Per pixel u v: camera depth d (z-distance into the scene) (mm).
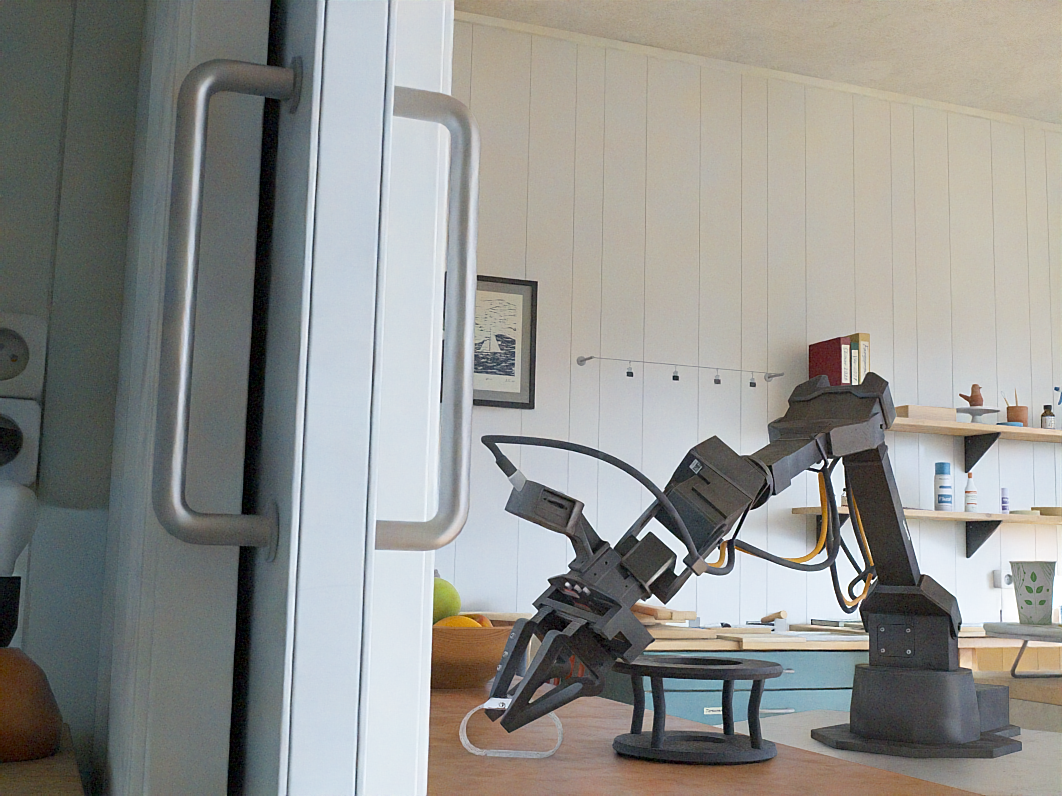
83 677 981
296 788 507
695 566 950
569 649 923
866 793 805
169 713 563
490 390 3889
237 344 592
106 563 978
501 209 3988
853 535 4321
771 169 4369
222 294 592
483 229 3958
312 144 539
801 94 4450
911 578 1350
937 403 4510
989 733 1414
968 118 4710
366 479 532
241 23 610
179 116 553
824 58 4290
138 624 569
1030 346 4695
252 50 610
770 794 794
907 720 1325
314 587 518
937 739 1321
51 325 1001
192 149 550
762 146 4366
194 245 547
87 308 1013
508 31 4067
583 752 953
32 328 956
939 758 1278
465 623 1404
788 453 1107
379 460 610
